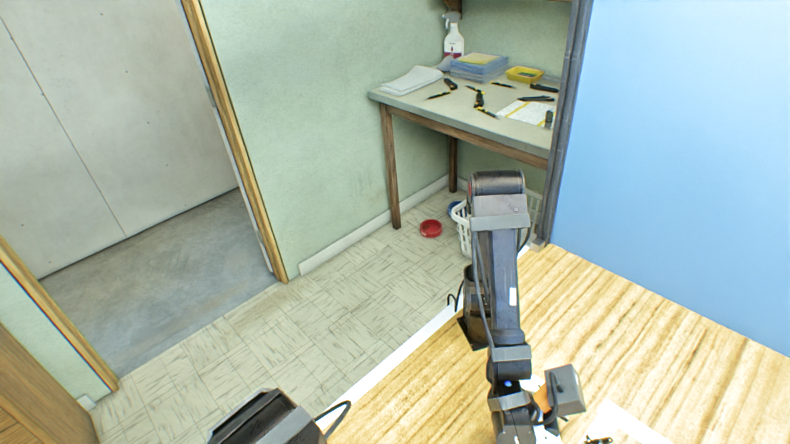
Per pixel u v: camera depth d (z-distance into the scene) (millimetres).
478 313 870
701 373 819
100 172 2421
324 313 2056
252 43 1612
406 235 2490
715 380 805
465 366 877
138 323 2094
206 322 2066
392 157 2252
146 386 1799
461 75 2076
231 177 3010
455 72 2091
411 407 814
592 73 865
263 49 1651
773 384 787
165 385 1796
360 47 1964
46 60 2057
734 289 848
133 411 1708
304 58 1789
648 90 801
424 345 927
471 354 899
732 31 666
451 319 979
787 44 624
